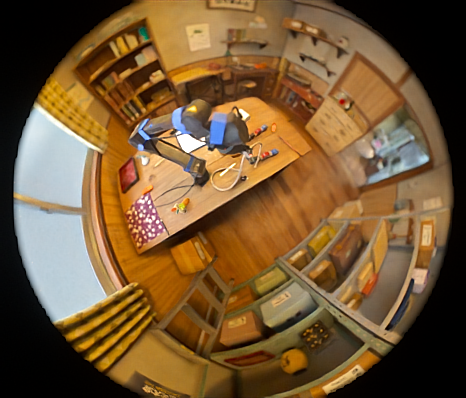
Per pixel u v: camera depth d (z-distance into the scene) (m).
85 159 0.323
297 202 1.303
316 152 1.466
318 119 1.197
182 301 0.444
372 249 0.321
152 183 0.589
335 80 0.626
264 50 0.784
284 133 0.668
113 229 0.417
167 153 0.362
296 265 1.052
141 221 0.542
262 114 0.703
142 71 0.493
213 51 0.678
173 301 0.490
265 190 1.328
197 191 0.581
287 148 0.642
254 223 1.252
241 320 0.533
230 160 0.617
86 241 0.234
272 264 1.155
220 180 0.594
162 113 1.129
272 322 0.428
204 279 1.054
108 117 0.543
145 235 0.527
